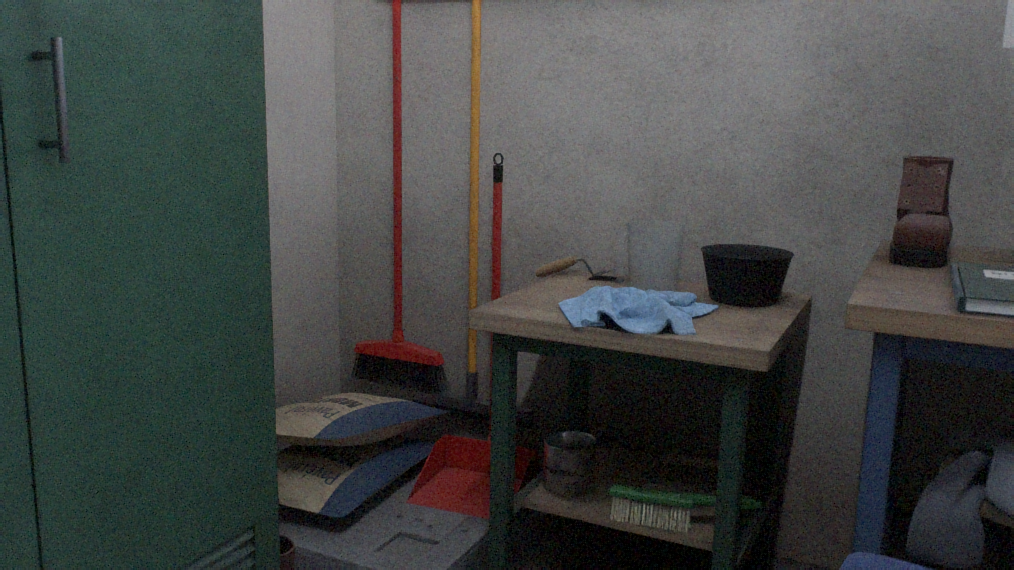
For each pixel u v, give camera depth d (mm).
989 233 1752
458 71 2198
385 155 2331
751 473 1979
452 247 2289
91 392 1156
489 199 2220
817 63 1837
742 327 1610
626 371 2136
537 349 1677
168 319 1260
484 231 2241
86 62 1099
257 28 1358
